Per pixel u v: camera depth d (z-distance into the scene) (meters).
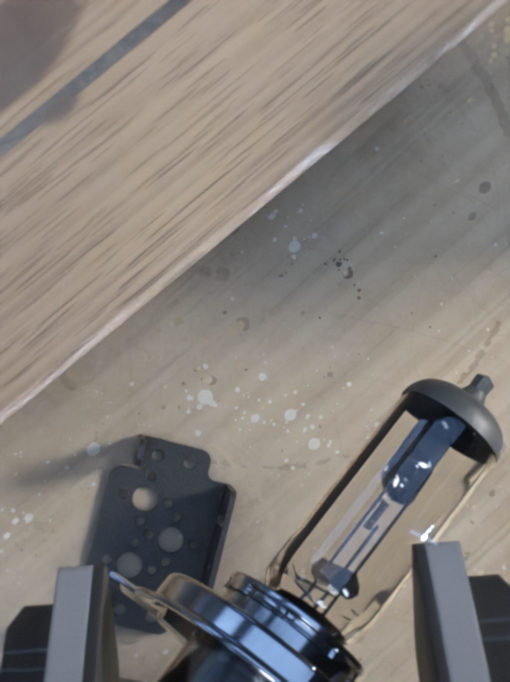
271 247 0.565
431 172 0.569
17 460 0.558
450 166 0.569
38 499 0.559
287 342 0.565
